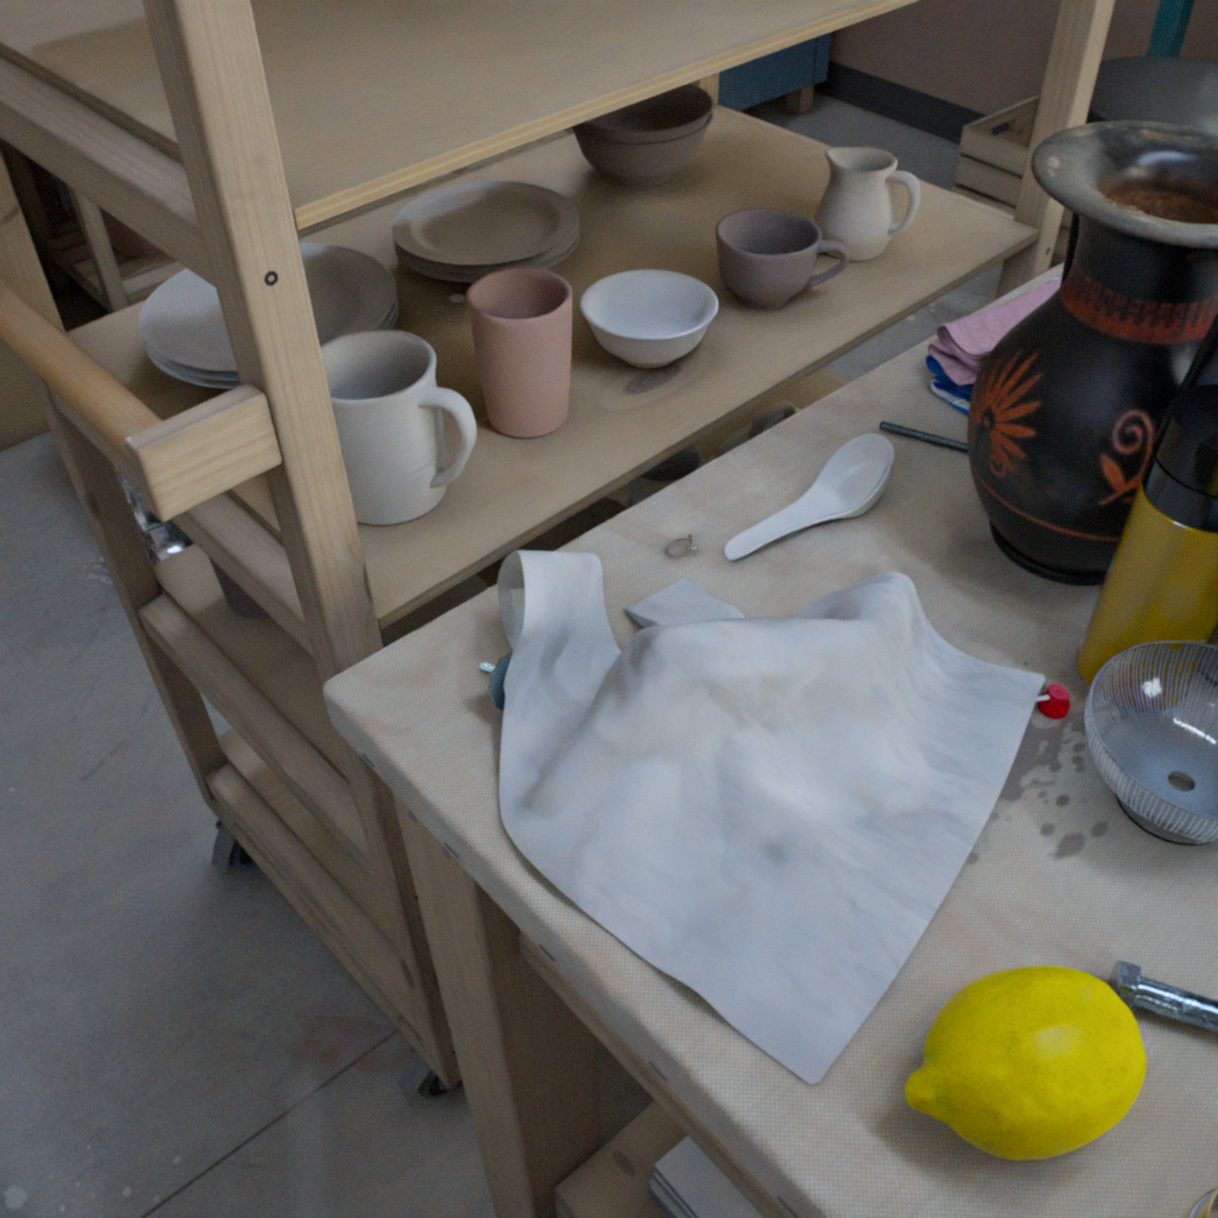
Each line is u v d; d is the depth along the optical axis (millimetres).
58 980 1491
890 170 1117
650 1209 1078
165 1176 1313
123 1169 1318
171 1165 1322
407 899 1025
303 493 710
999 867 594
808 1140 497
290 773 1116
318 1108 1370
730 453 849
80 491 1182
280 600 852
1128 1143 492
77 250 2603
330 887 1372
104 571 2060
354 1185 1305
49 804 1695
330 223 2689
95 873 1608
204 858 1625
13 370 2256
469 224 1189
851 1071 519
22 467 2286
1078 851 599
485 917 734
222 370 979
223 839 1557
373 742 664
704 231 1228
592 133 1244
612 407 998
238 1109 1369
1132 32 2805
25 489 2235
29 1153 1331
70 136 722
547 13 834
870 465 803
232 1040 1432
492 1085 945
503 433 970
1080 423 645
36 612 1987
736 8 836
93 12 866
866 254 1167
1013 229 1225
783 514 785
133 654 1912
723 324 1092
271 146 579
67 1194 1297
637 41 787
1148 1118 500
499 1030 837
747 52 784
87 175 718
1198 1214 372
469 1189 1301
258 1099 1378
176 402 1016
